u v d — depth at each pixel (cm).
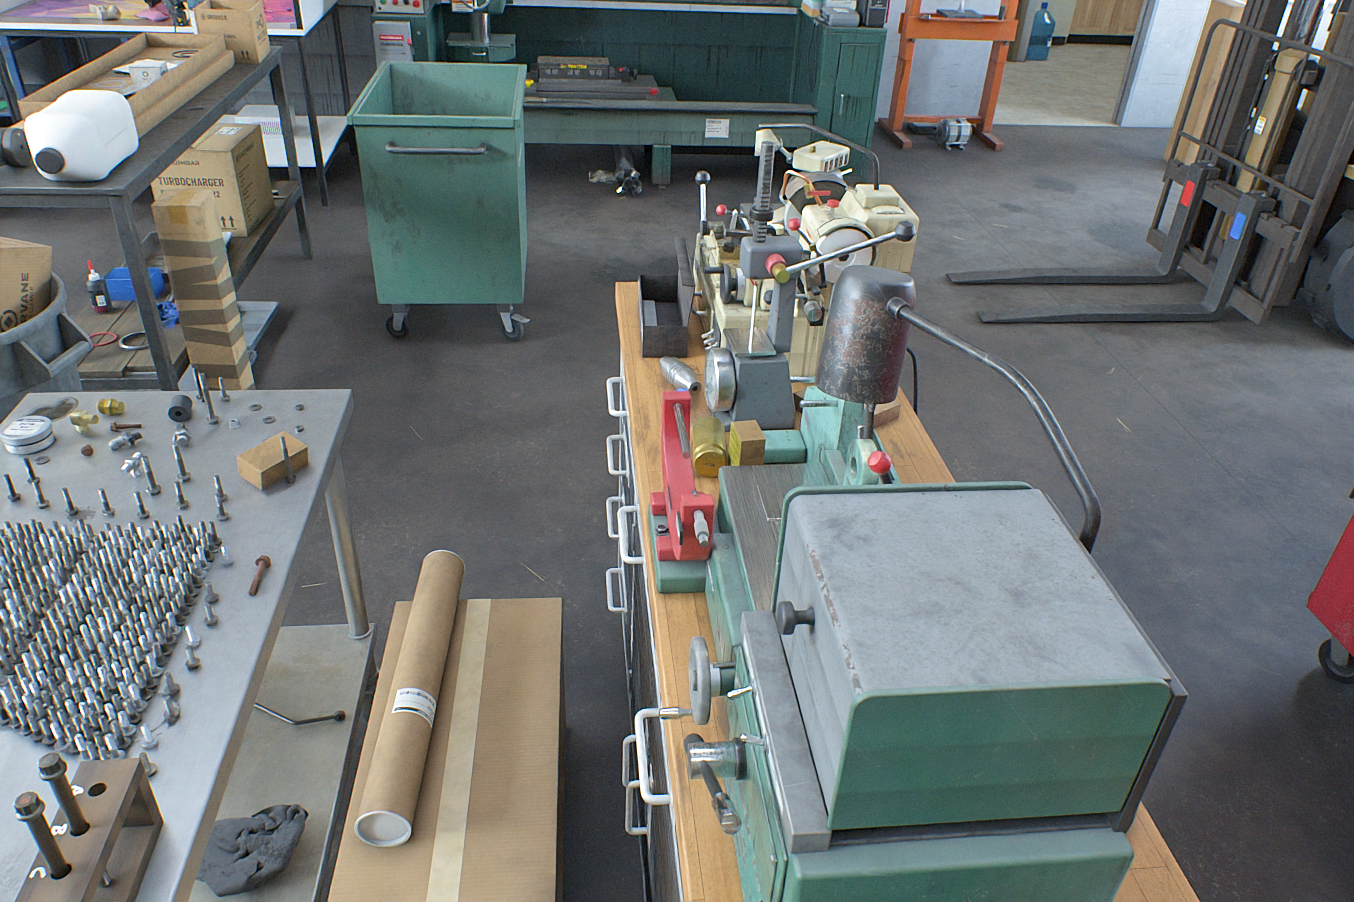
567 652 256.5
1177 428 367.8
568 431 346.5
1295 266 427.8
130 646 126.6
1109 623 77.4
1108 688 71.4
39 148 251.6
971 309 449.2
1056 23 985.8
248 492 160.9
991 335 427.3
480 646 201.1
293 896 164.7
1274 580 295.0
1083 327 438.6
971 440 353.9
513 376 377.6
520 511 306.3
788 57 611.2
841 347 107.8
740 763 94.1
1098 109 781.9
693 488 139.9
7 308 232.2
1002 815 78.3
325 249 472.9
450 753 178.3
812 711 83.1
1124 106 734.1
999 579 81.3
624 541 163.7
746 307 179.6
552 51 594.8
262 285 435.7
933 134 665.5
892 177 609.1
